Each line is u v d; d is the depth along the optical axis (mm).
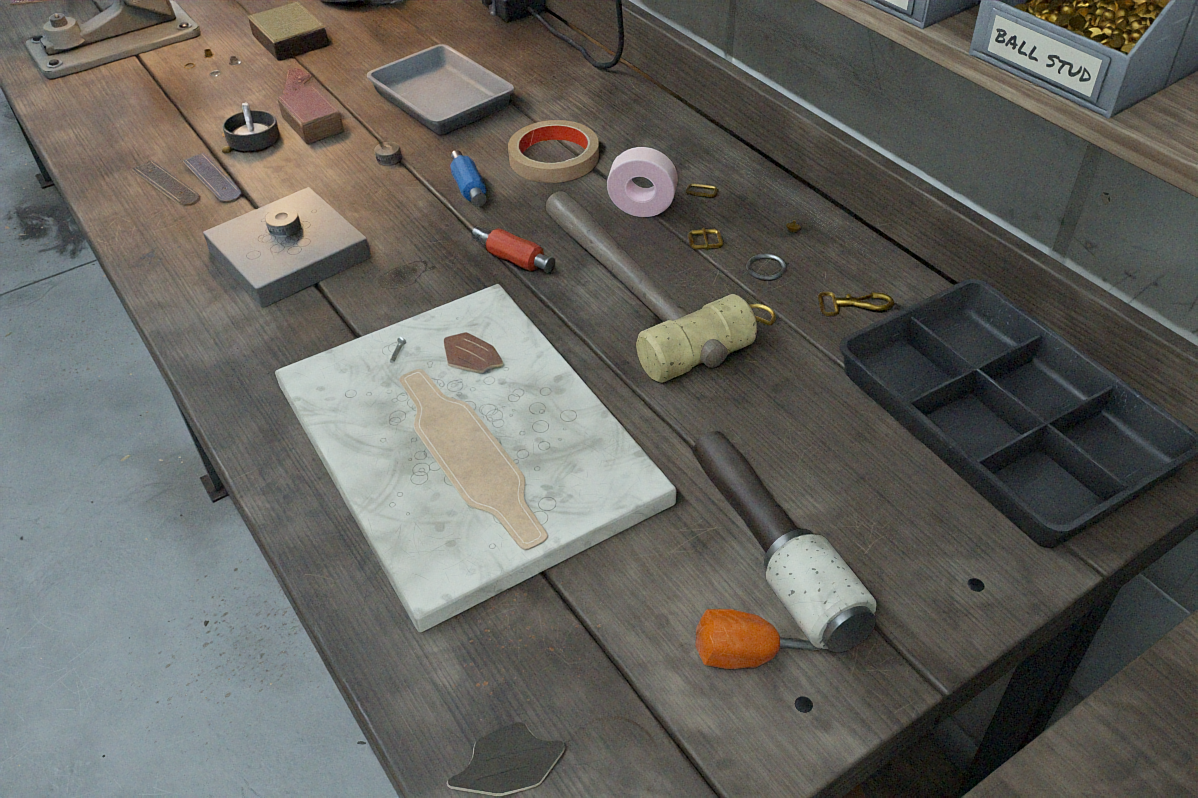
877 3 739
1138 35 642
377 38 1402
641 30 1278
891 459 857
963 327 963
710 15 1188
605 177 1159
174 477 2015
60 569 1870
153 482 2008
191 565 1868
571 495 814
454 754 689
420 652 744
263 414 914
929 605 758
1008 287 958
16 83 1344
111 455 2060
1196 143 609
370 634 755
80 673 1722
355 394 899
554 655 739
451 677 729
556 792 669
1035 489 827
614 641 745
